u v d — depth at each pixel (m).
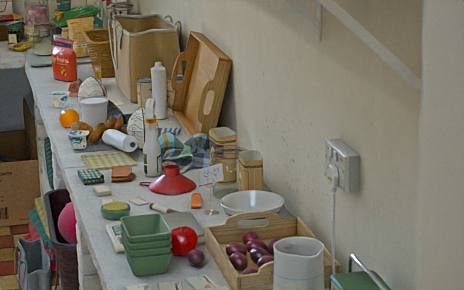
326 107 2.912
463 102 0.759
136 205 3.392
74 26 5.110
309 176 3.105
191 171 3.679
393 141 2.486
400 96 2.425
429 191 0.827
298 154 3.187
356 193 2.748
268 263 2.761
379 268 2.639
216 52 3.897
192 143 3.824
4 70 5.891
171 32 4.424
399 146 2.455
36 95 4.659
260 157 3.338
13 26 5.471
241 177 3.320
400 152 2.452
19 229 5.427
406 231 2.458
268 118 3.459
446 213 0.801
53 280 4.863
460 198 0.777
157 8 5.101
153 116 3.573
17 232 5.392
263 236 3.103
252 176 3.294
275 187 3.450
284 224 3.108
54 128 4.166
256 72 3.548
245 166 3.286
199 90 4.133
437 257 0.823
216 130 3.598
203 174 3.276
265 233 3.102
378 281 2.369
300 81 3.109
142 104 4.351
